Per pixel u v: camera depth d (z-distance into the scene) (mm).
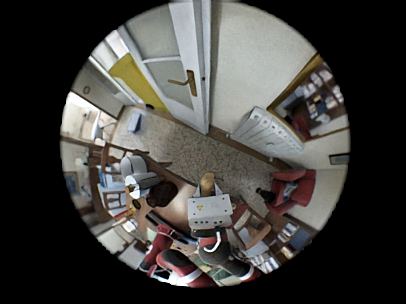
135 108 1505
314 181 328
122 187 1066
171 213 474
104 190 512
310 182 399
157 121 1415
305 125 286
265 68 222
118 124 1464
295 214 433
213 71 406
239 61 266
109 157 518
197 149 1317
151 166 538
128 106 1541
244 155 1286
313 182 340
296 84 149
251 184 1200
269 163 1247
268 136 627
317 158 339
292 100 251
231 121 930
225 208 222
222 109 790
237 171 1248
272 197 811
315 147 307
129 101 1370
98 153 849
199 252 84
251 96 470
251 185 1197
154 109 1465
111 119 1528
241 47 174
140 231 384
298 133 404
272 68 194
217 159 1286
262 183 1191
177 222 456
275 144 674
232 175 1239
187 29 74
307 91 118
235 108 684
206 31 92
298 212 397
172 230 386
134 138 1375
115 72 302
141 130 1297
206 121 920
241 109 657
